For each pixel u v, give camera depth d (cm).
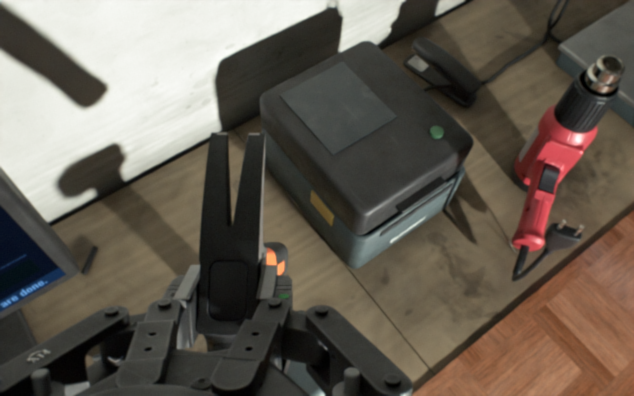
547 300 77.7
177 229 80.8
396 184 67.4
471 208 85.1
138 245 79.2
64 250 59.3
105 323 19.4
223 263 22.9
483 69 100.0
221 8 70.7
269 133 77.0
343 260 78.8
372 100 73.7
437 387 70.9
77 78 64.7
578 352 74.2
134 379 15.0
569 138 74.1
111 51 64.9
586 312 77.1
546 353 73.9
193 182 84.9
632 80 93.9
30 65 59.6
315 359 20.1
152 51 68.8
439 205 80.6
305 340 20.1
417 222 79.7
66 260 60.0
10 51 56.9
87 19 59.7
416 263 79.9
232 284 22.8
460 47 102.5
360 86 74.8
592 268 80.6
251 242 23.0
